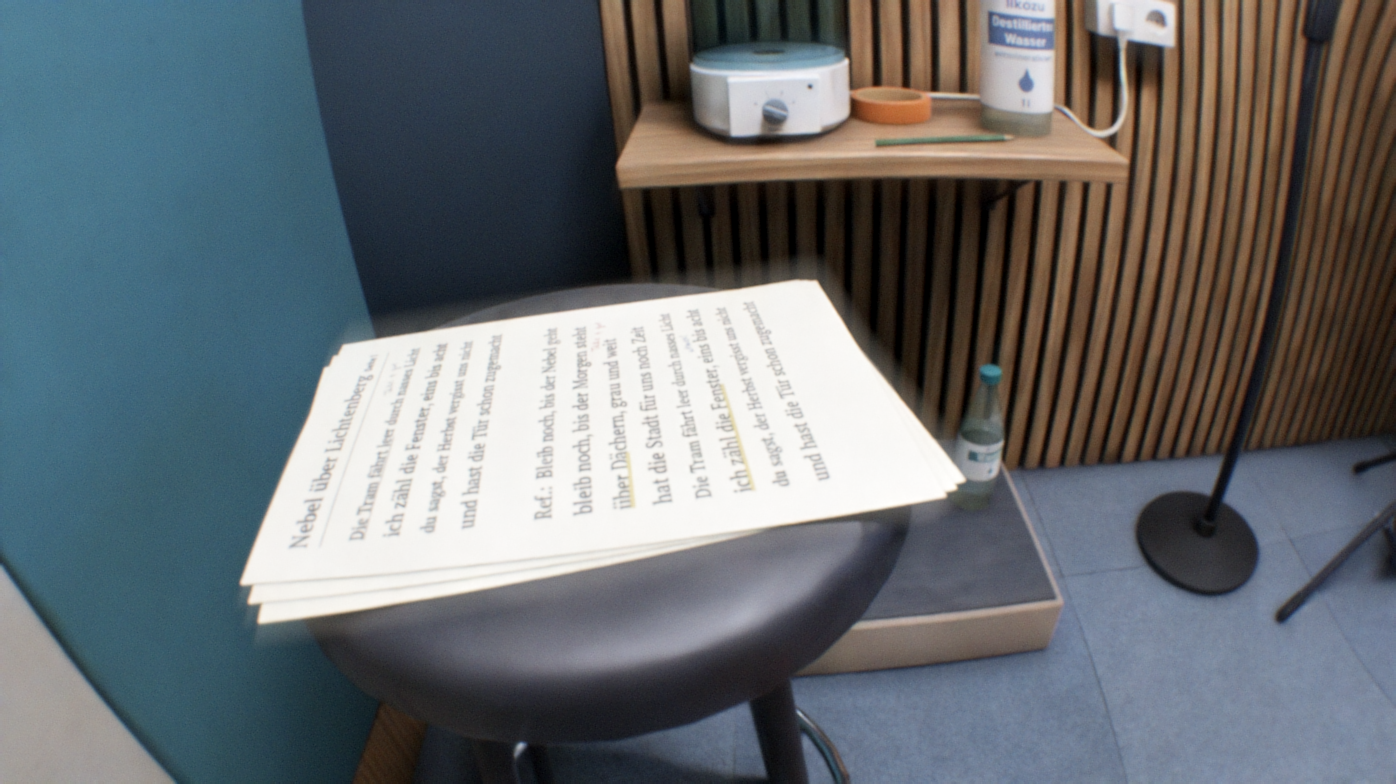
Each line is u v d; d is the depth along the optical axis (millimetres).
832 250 1123
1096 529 1178
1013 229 1084
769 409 376
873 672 1007
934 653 985
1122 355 1203
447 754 937
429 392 414
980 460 1050
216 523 585
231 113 599
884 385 387
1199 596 1014
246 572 301
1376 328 1103
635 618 278
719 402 384
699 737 947
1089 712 891
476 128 909
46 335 385
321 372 785
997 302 1150
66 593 386
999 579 986
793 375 399
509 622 279
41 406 379
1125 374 1202
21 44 337
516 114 939
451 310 982
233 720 561
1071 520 1204
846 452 343
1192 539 1079
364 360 452
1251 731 782
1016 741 878
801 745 436
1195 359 1191
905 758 886
